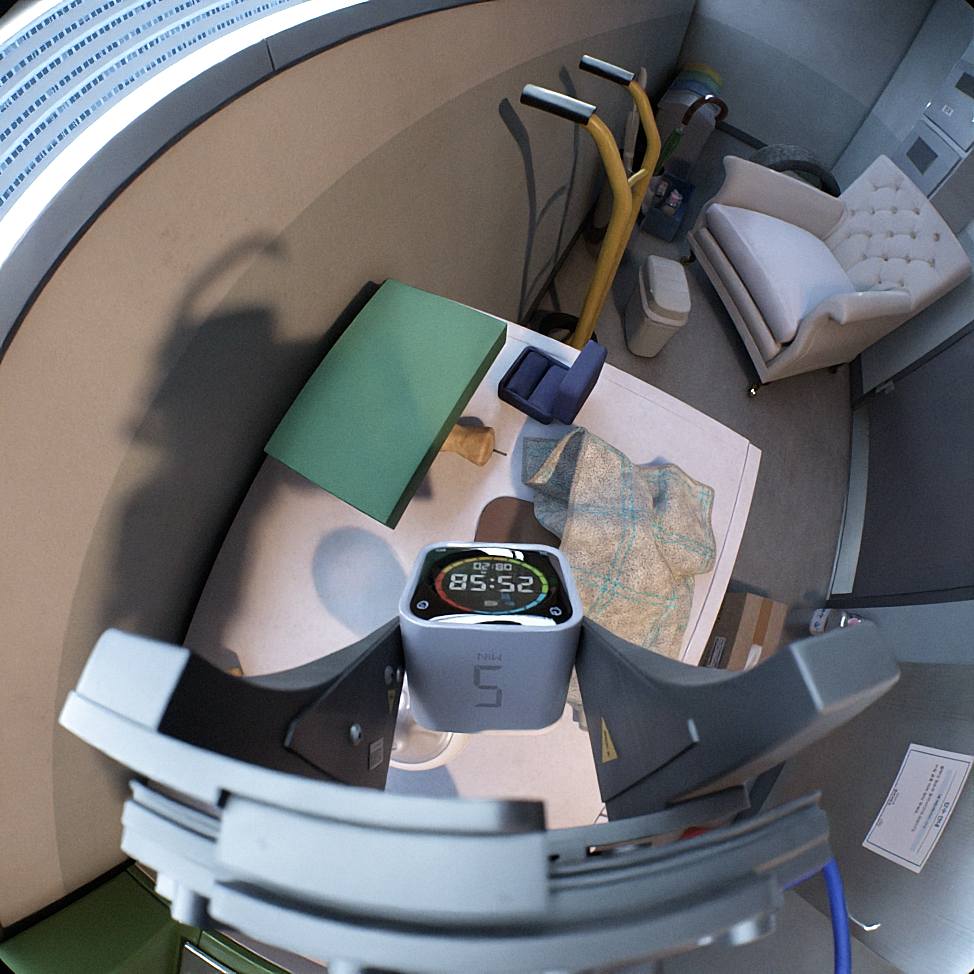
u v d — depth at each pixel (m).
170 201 0.137
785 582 1.166
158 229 0.142
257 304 0.261
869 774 0.468
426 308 0.289
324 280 0.323
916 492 0.836
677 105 1.135
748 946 0.426
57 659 0.152
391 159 0.297
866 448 1.184
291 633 0.313
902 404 0.989
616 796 0.088
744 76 1.407
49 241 0.075
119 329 0.152
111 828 0.187
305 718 0.060
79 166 0.066
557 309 1.393
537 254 1.016
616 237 0.494
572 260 1.461
